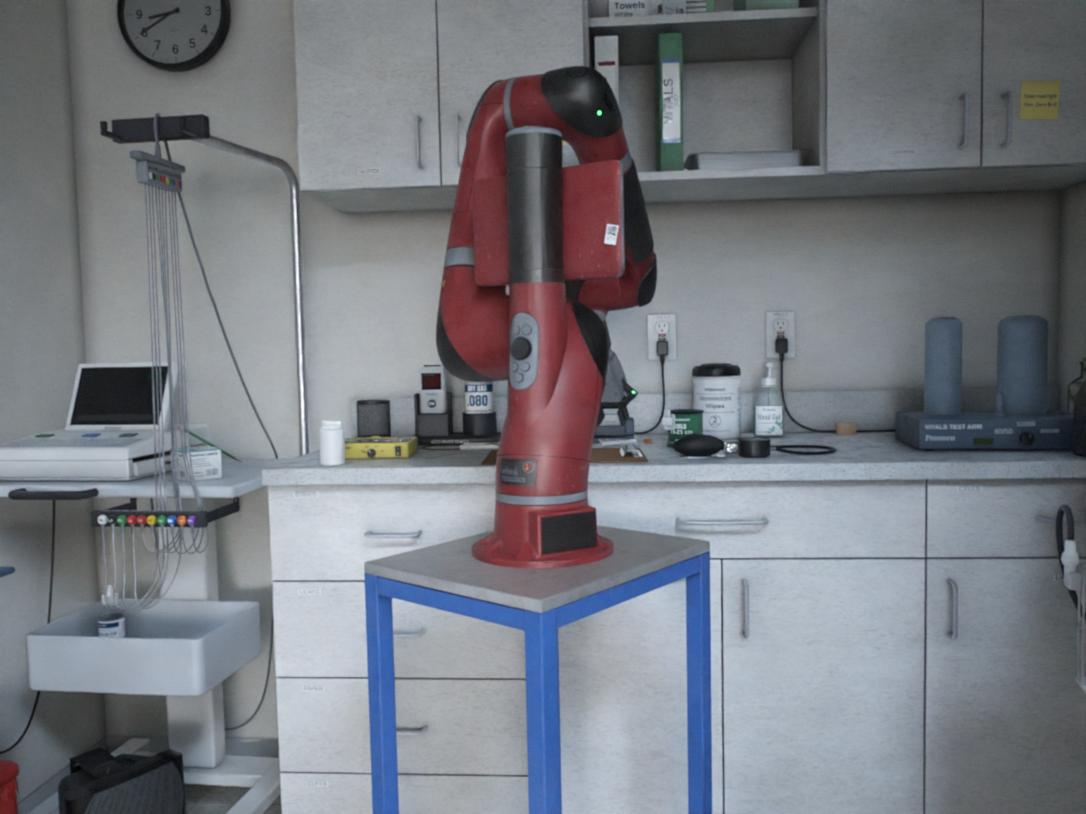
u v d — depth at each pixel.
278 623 1.753
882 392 2.183
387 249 2.269
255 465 2.090
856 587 1.666
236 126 2.277
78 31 2.291
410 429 2.276
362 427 2.222
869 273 2.185
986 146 1.830
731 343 2.221
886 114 1.840
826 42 1.844
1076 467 1.598
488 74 1.894
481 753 1.741
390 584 1.245
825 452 1.755
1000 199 2.151
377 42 1.907
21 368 2.094
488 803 1.746
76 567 2.293
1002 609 1.648
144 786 1.764
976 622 1.654
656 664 1.703
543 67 1.885
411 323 2.277
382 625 1.273
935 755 1.676
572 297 1.737
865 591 1.665
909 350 2.191
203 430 2.153
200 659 1.836
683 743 1.710
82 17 2.288
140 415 2.072
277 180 2.278
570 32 1.876
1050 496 1.629
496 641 1.723
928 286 2.177
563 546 1.254
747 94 2.169
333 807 1.770
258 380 2.317
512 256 1.277
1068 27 1.803
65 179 2.272
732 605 1.685
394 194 2.010
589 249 1.266
